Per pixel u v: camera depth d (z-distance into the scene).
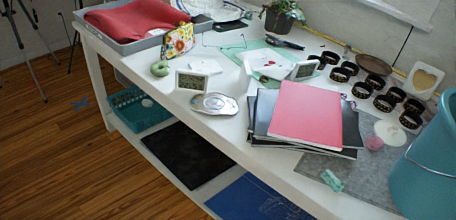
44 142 1.310
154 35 0.867
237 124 0.603
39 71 1.799
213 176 1.114
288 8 0.920
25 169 1.151
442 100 0.373
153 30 0.894
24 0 1.573
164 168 1.128
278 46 0.918
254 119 0.569
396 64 0.946
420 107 0.728
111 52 0.780
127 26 0.873
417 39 0.836
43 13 1.761
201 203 1.017
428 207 0.381
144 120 1.215
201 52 0.830
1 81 1.652
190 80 0.643
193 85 0.654
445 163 0.342
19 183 1.080
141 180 1.236
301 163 0.529
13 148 1.233
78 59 1.974
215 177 1.119
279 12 0.899
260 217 0.985
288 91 0.630
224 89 0.696
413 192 0.410
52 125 1.415
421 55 0.854
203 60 0.774
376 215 0.444
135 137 1.241
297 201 0.545
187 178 1.089
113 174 1.236
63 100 1.591
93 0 2.018
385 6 0.825
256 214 0.995
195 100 0.631
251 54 0.817
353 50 0.987
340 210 0.451
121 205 1.112
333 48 0.981
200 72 0.625
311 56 0.860
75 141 1.355
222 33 0.955
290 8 0.932
